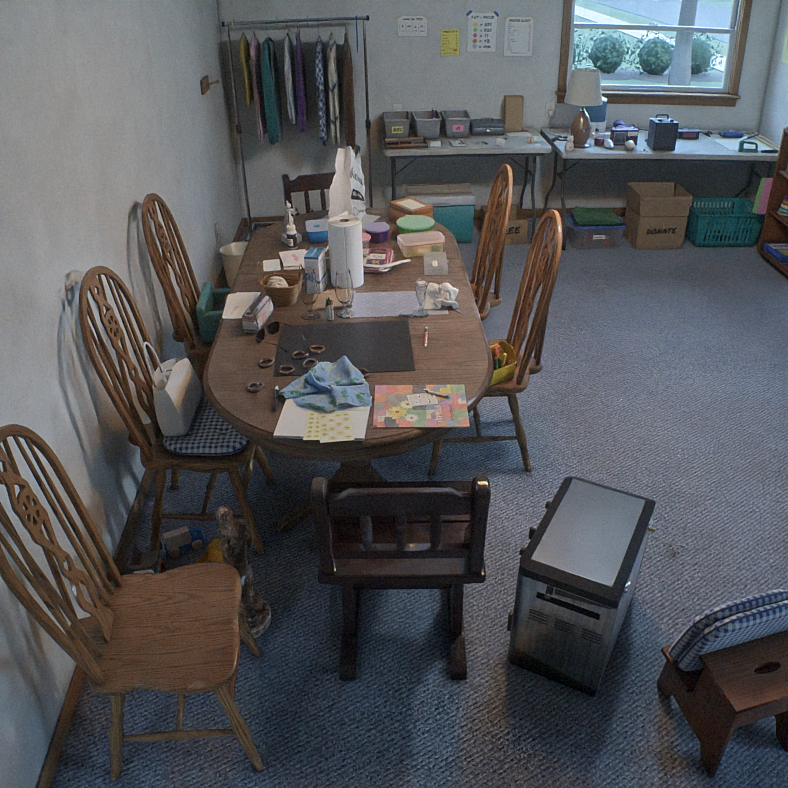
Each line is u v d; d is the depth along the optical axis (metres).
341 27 5.159
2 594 1.891
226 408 2.374
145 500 3.144
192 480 3.255
